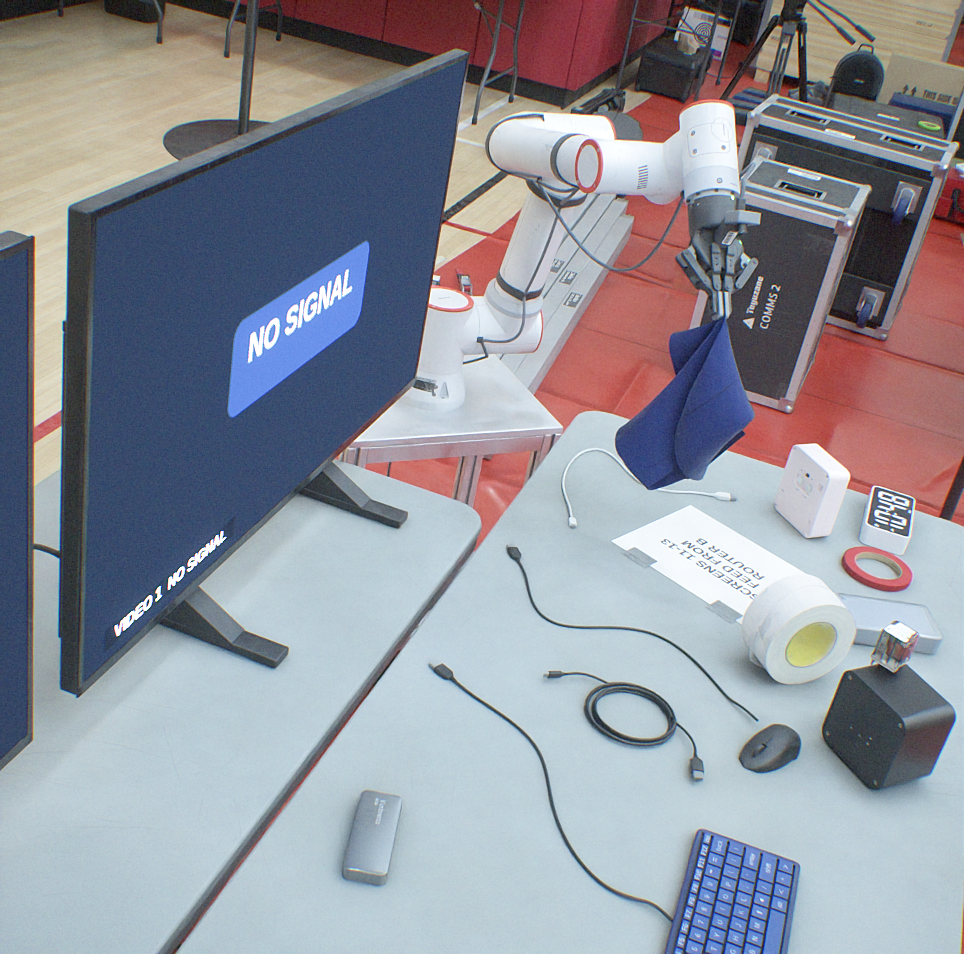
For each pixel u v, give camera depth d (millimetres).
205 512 1623
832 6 8645
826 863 1578
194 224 1365
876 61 8060
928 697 1687
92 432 1306
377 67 7518
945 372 5018
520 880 1470
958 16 8432
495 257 5232
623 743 1701
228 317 1509
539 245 2482
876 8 8566
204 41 7340
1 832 1401
